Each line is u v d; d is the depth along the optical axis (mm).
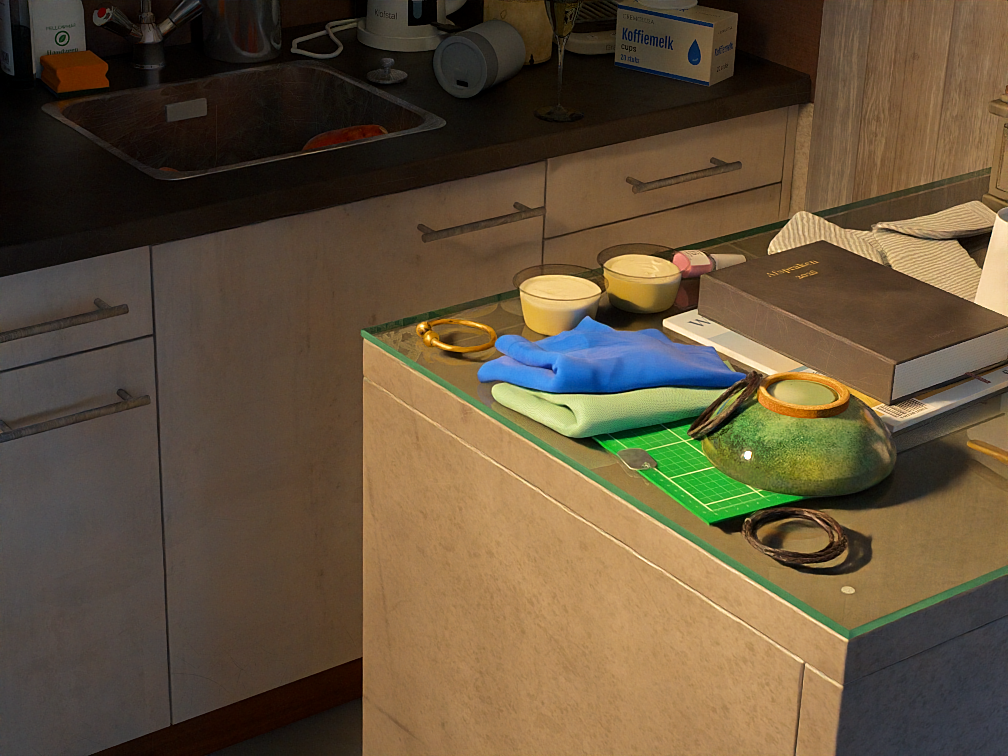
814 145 3172
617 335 1882
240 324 2700
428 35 3219
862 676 1524
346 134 2991
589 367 1771
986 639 1604
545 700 1840
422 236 2783
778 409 1691
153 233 2549
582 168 2958
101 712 2791
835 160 3143
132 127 3001
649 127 2979
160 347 2639
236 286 2675
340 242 2749
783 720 1577
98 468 2648
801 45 3145
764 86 3101
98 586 2714
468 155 2800
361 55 3185
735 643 1603
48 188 2619
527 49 3145
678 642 1661
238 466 2781
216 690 2898
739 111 3076
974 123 2907
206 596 2827
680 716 1682
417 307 2868
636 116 2959
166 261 2599
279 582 2896
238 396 2740
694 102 3021
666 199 3079
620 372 1781
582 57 3210
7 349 2509
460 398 1841
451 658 1954
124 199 2592
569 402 1753
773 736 1591
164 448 2698
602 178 2988
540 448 1758
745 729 1617
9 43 2937
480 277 2917
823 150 3158
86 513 2662
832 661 1516
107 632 2749
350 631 3009
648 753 1731
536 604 1816
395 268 2820
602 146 2941
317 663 2993
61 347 2553
